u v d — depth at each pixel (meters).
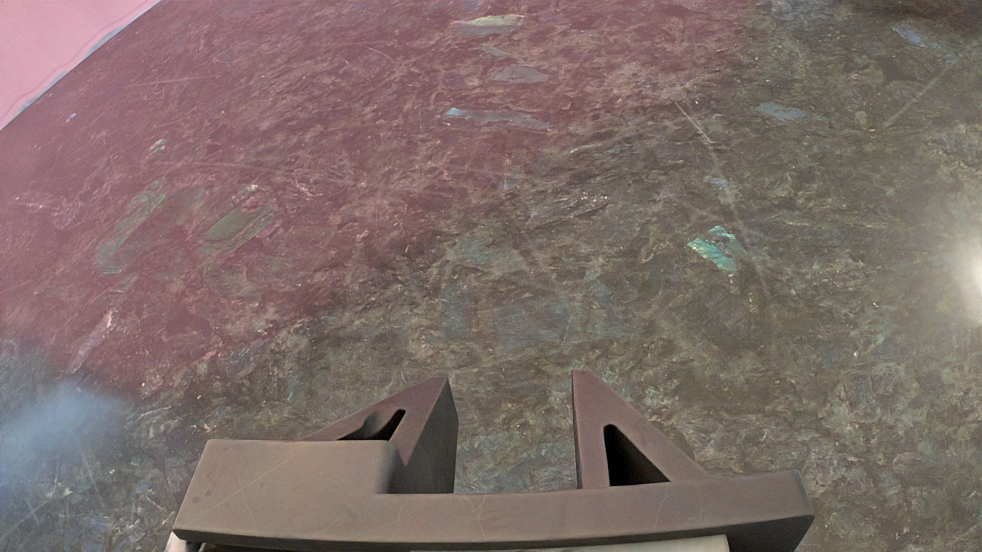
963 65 0.332
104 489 0.337
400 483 0.080
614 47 0.395
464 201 0.366
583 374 0.121
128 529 0.322
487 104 0.396
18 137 0.555
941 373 0.262
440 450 0.110
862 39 0.357
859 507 0.248
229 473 0.076
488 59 0.414
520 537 0.066
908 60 0.343
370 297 0.352
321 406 0.330
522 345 0.320
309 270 0.370
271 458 0.078
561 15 0.419
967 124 0.314
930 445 0.250
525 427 0.301
